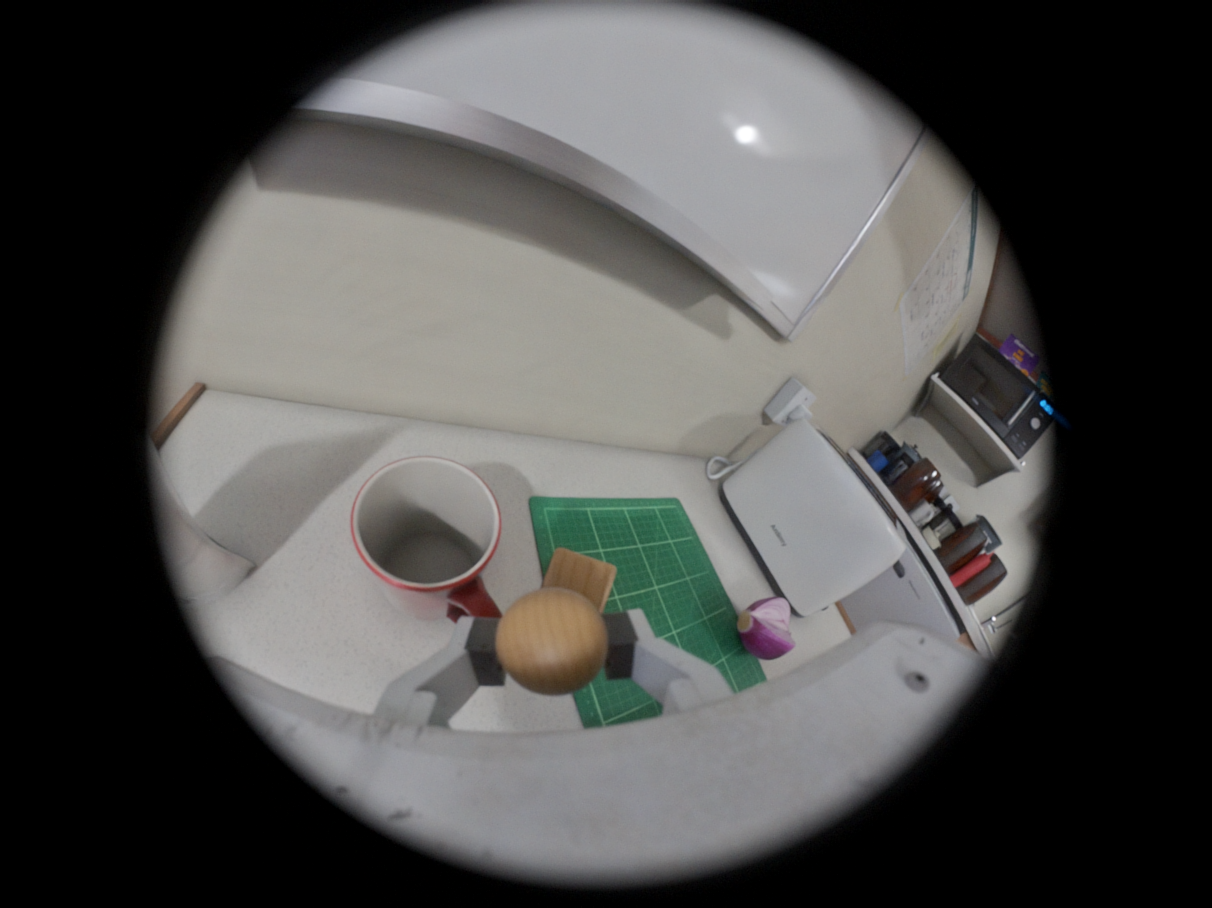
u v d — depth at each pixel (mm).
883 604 676
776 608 239
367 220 131
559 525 268
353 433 219
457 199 148
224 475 114
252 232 87
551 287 225
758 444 571
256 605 87
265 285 119
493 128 89
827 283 273
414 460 141
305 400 204
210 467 107
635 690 175
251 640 72
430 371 244
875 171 158
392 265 164
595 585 114
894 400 757
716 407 423
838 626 336
